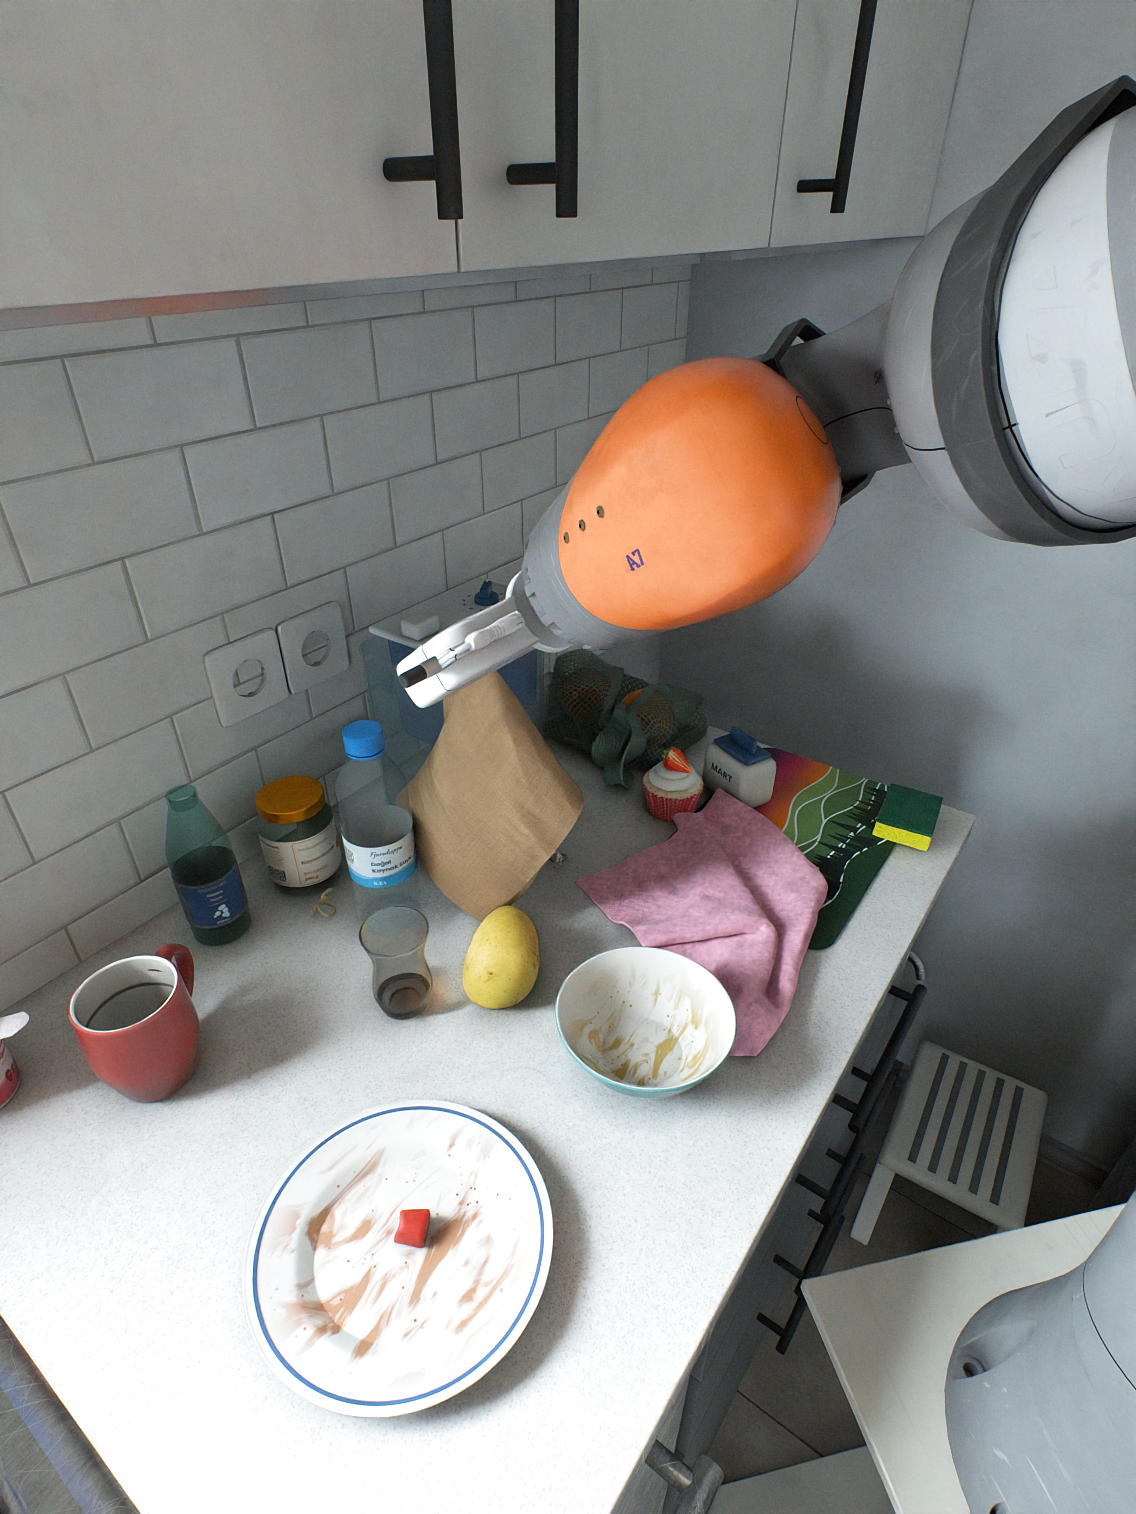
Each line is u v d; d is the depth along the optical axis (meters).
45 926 0.732
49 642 0.656
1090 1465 0.477
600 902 0.829
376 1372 0.482
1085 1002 1.357
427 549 0.961
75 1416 0.479
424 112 0.403
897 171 0.886
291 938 0.795
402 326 0.829
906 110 0.853
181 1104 0.647
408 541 0.933
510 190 0.462
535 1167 0.580
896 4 0.759
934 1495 0.558
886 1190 1.338
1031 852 1.298
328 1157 0.591
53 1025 0.712
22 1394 0.485
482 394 0.950
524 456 1.046
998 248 0.269
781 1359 1.279
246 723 0.835
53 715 0.677
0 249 0.287
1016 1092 1.401
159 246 0.327
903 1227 1.443
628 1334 0.512
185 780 0.800
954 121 0.959
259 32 0.331
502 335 0.945
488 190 0.450
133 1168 0.604
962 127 0.957
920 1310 0.652
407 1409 0.463
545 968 0.761
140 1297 0.532
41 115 0.284
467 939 0.792
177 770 0.789
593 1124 0.630
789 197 0.717
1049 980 1.378
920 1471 0.568
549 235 0.498
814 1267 0.930
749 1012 0.688
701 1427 0.912
